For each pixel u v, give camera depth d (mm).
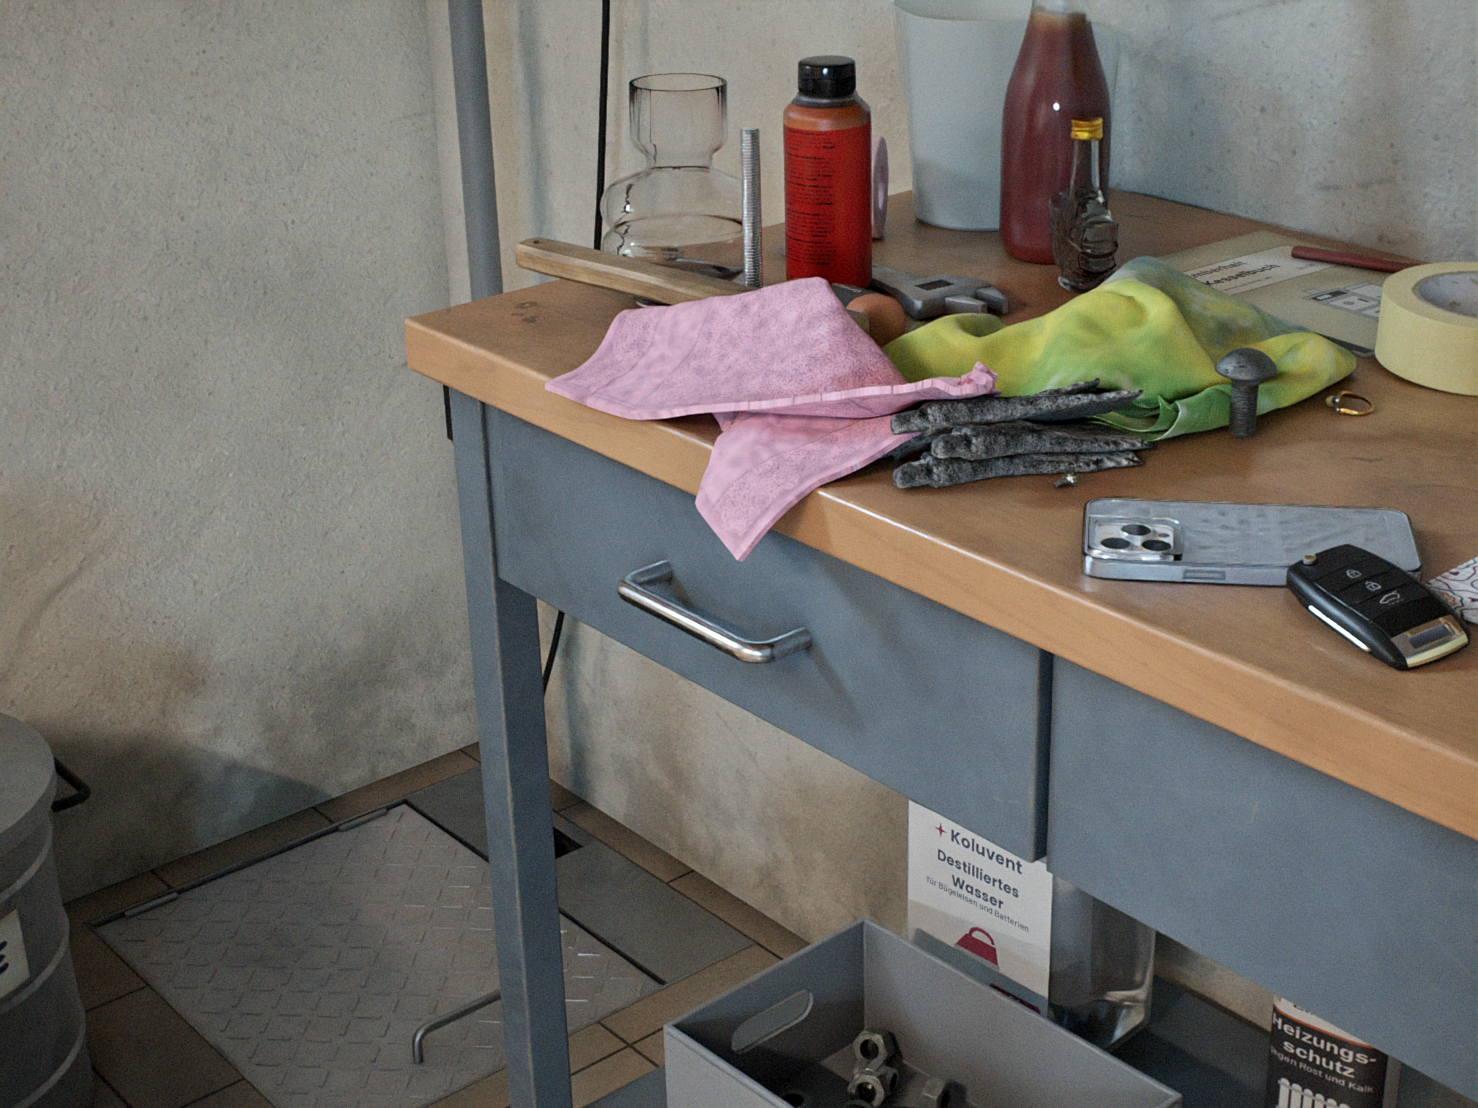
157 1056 2095
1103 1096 1517
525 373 1287
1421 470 1103
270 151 2236
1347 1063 1495
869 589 1123
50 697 2261
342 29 2247
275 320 2298
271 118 2226
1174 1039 1714
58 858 2324
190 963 2243
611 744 2431
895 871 2090
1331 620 931
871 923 1660
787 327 1186
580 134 2150
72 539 2224
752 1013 1607
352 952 2255
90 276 2152
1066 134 1404
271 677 2428
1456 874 891
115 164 2134
